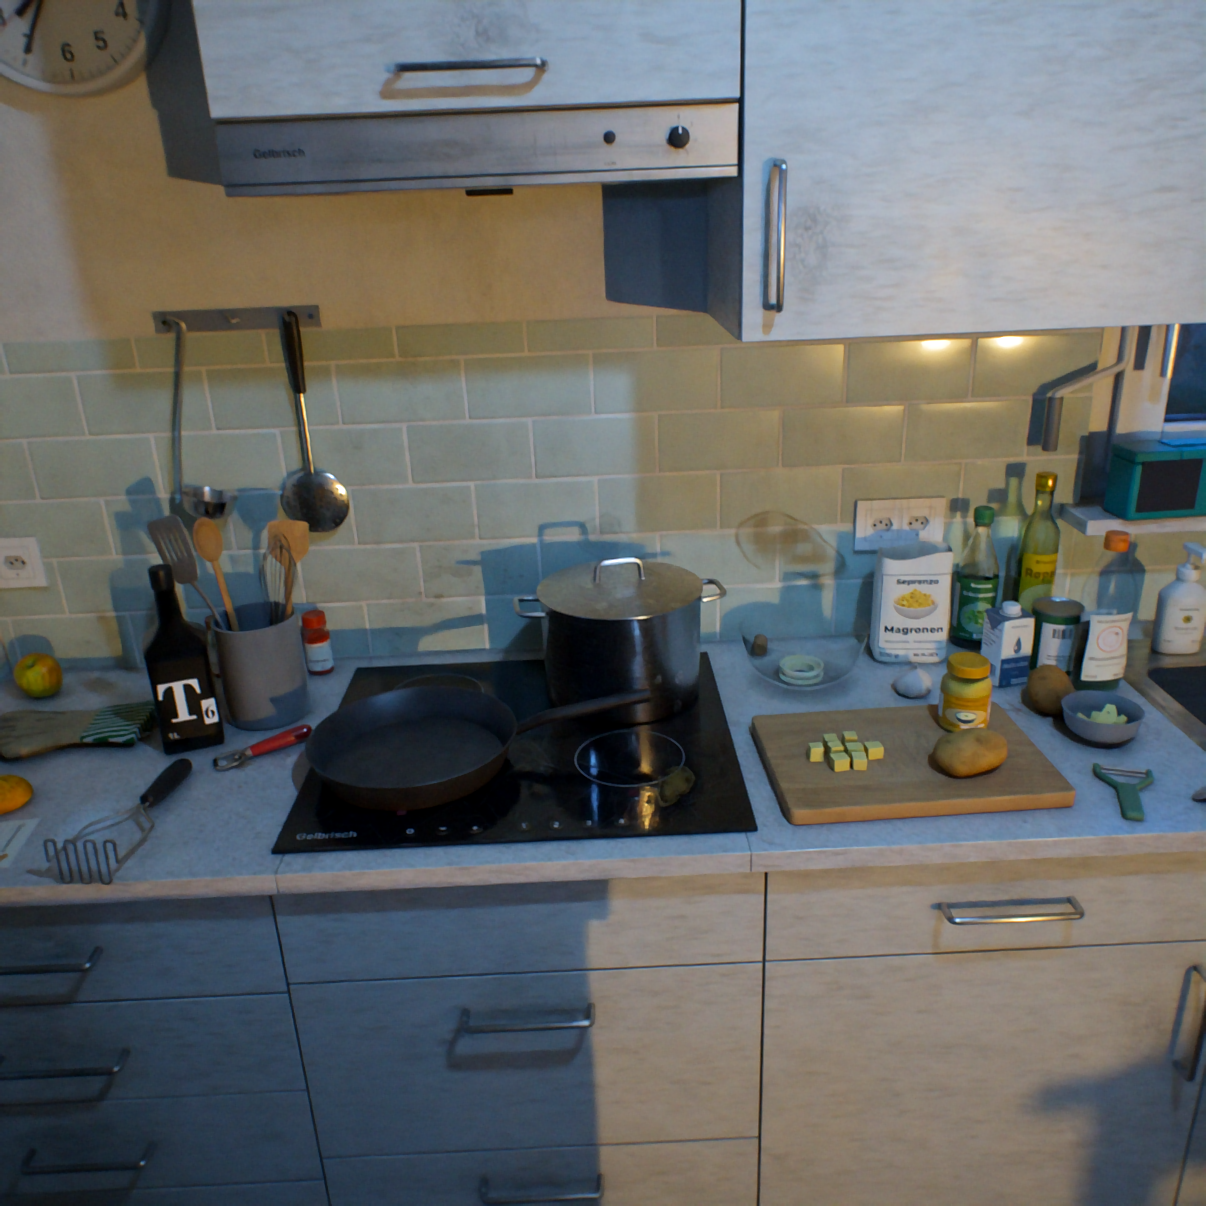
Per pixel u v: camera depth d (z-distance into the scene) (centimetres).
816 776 132.1
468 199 151.6
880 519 170.9
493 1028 128.1
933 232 121.8
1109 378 165.8
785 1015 132.9
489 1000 130.8
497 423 163.5
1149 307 125.6
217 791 138.3
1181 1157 144.2
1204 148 119.1
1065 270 123.7
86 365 158.6
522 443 164.8
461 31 112.8
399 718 152.4
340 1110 137.0
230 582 172.2
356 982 129.3
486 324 157.9
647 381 161.7
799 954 129.4
